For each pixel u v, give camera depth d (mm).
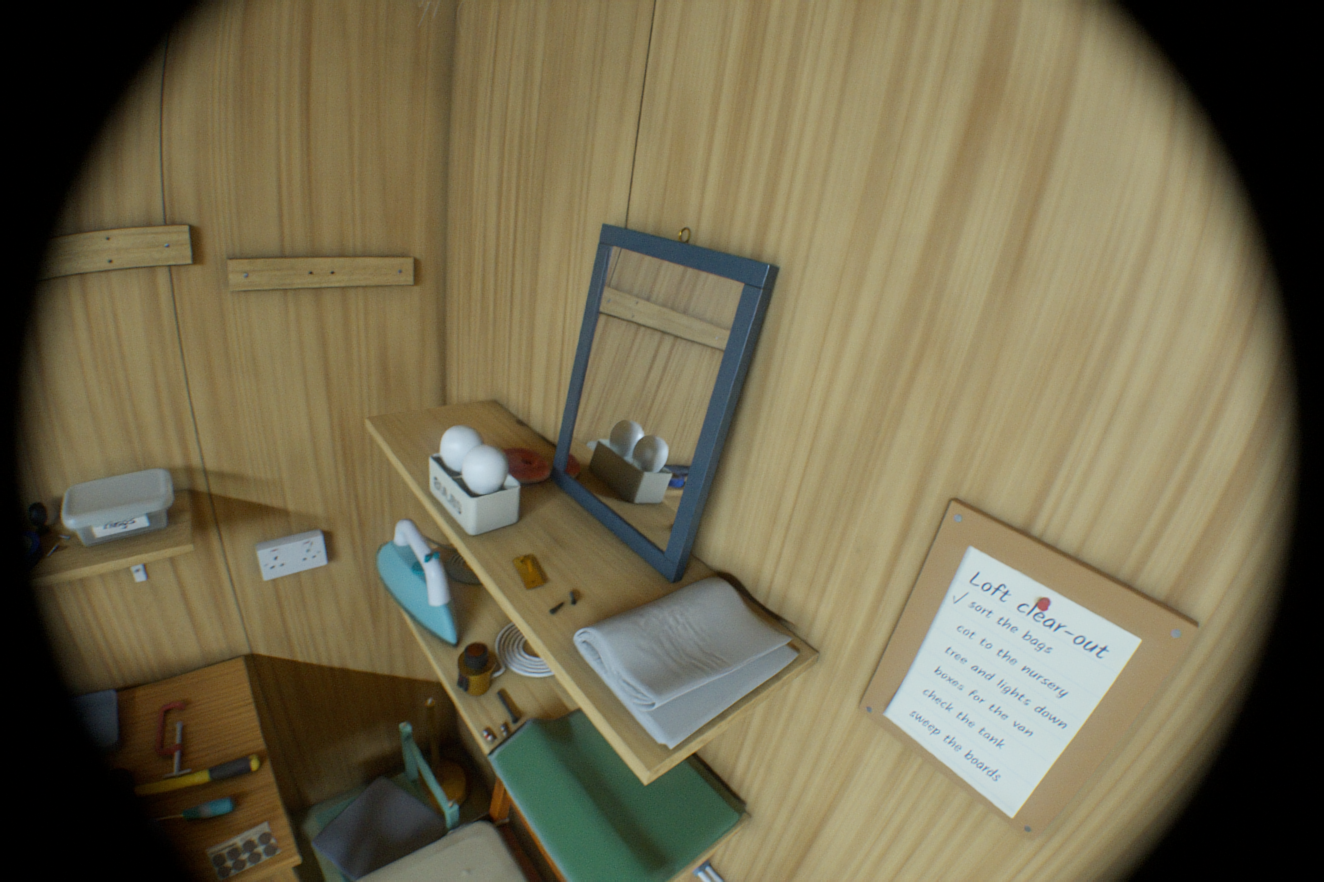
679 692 505
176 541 921
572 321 896
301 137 961
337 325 1151
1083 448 400
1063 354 400
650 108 681
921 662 522
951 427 478
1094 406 390
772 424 627
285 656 1370
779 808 726
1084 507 406
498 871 1158
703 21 593
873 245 501
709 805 760
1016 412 434
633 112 705
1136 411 368
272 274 1010
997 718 471
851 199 509
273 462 1173
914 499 515
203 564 1148
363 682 1570
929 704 519
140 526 903
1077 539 413
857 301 524
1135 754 391
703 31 596
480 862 1169
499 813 1282
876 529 551
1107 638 393
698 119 627
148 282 889
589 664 567
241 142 899
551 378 978
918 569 523
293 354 1115
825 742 646
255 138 911
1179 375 343
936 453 492
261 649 1317
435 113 1097
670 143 667
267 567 1221
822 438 580
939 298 466
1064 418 407
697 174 644
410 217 1157
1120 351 370
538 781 755
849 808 633
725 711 537
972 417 462
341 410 1230
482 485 719
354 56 956
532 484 876
